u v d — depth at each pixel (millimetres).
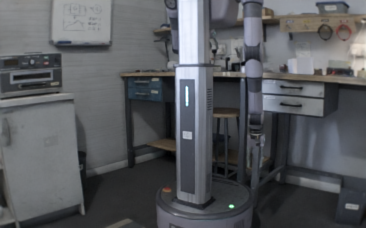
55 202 1503
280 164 2195
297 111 1472
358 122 1702
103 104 2410
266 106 1605
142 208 1810
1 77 1280
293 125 2080
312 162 1995
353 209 1347
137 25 2577
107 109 2447
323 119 1899
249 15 1165
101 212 1728
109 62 2404
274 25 2065
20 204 1330
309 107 1418
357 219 1336
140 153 2784
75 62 2157
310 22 1663
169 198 1393
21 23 1751
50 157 1467
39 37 1886
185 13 1192
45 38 1926
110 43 2365
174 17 1496
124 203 1877
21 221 1392
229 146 2530
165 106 2912
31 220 1444
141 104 2730
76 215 1661
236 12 1284
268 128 2238
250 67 1180
